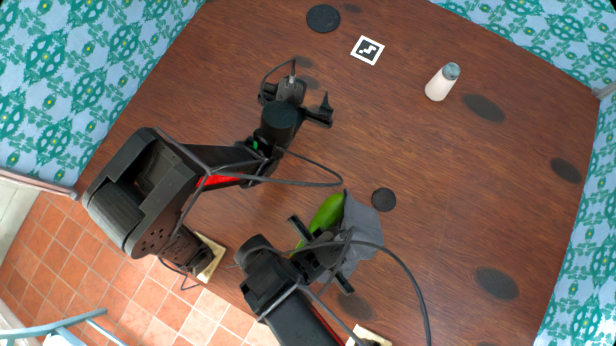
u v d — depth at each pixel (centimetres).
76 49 55.4
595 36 62.6
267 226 68.7
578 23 63.1
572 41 68.4
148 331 146.6
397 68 77.9
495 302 64.1
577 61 72.3
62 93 57.2
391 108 75.2
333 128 74.1
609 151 65.1
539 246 66.8
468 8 78.5
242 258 46.1
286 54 79.1
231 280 66.0
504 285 64.9
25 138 53.4
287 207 69.7
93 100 65.7
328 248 45.0
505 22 75.8
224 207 69.8
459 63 78.2
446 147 72.7
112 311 148.8
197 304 149.8
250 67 78.3
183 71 78.4
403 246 67.3
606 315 45.9
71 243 157.2
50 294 150.6
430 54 78.8
